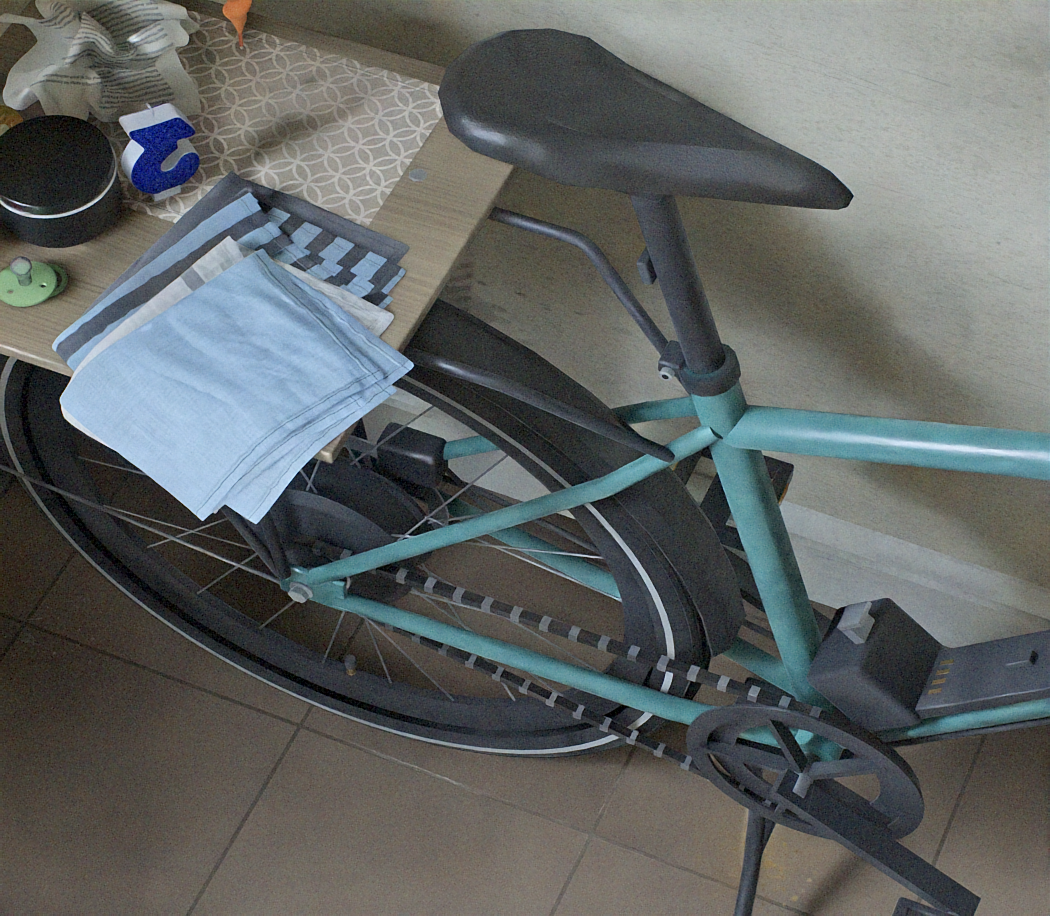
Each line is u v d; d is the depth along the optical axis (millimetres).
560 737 2191
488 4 1958
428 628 2027
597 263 1753
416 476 2036
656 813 2295
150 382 1636
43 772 2314
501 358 1787
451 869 2258
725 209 2043
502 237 2197
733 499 1780
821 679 1890
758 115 1936
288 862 2260
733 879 2255
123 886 2243
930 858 2271
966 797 2310
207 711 2356
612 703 2115
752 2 1839
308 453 1617
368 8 2020
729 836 2282
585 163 1498
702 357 1665
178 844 2270
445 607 2432
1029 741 2348
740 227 2054
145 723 2347
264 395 1630
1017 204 1899
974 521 2256
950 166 1895
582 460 1800
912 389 2136
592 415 1709
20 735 2337
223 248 1698
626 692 2011
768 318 2137
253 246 1717
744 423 1712
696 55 1909
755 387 2225
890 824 1998
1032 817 2298
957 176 1901
